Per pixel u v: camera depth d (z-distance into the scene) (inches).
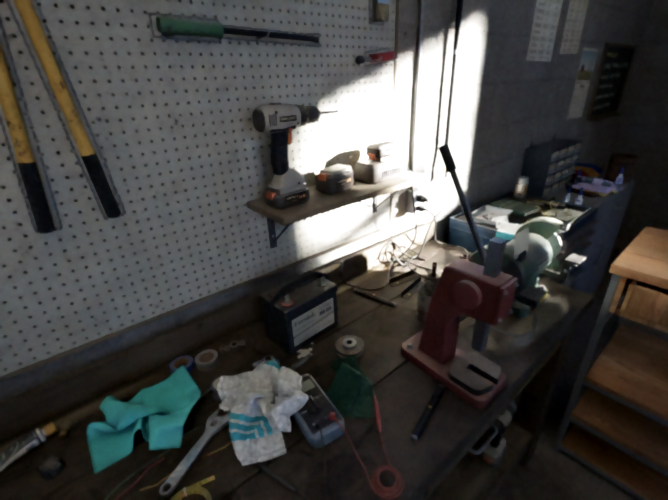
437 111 58.63
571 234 64.34
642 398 52.77
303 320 39.43
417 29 50.10
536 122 83.62
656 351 61.40
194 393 35.00
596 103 104.34
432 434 30.43
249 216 40.94
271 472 27.51
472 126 66.69
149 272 35.60
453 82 56.50
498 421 50.33
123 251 33.44
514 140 79.31
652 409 51.09
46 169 27.96
